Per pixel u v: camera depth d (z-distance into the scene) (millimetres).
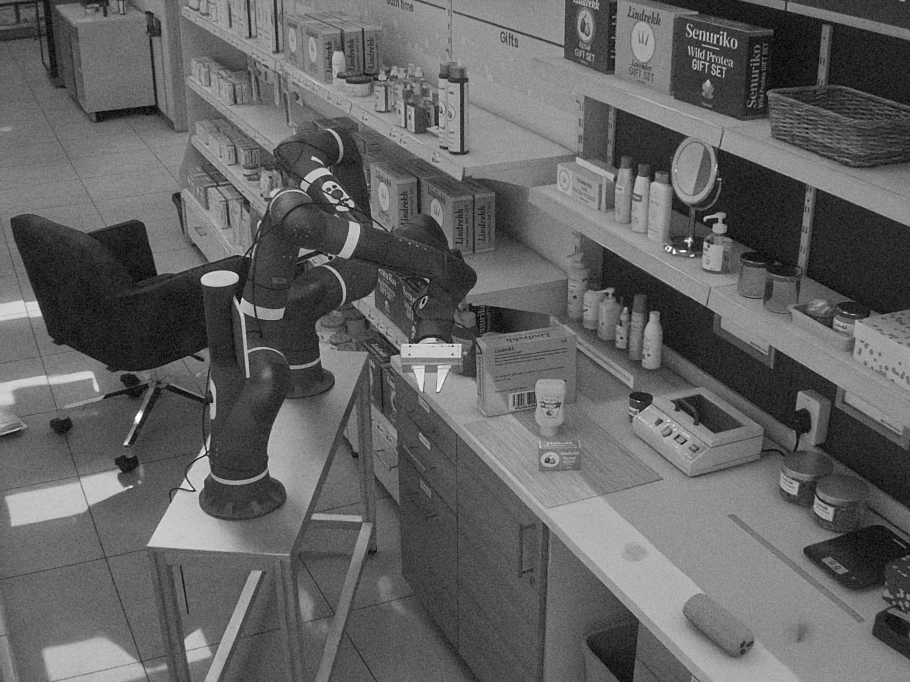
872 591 2312
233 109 5639
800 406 2728
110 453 4593
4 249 6801
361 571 3687
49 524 4118
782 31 2583
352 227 2688
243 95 5717
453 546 3212
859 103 2347
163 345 4257
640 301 3111
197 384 4859
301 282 3266
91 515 4178
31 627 3573
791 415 2827
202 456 2822
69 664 3415
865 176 2117
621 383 3189
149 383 4700
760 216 2794
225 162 5992
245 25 5194
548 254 3690
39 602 3694
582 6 2982
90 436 4719
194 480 2969
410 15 4325
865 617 2235
